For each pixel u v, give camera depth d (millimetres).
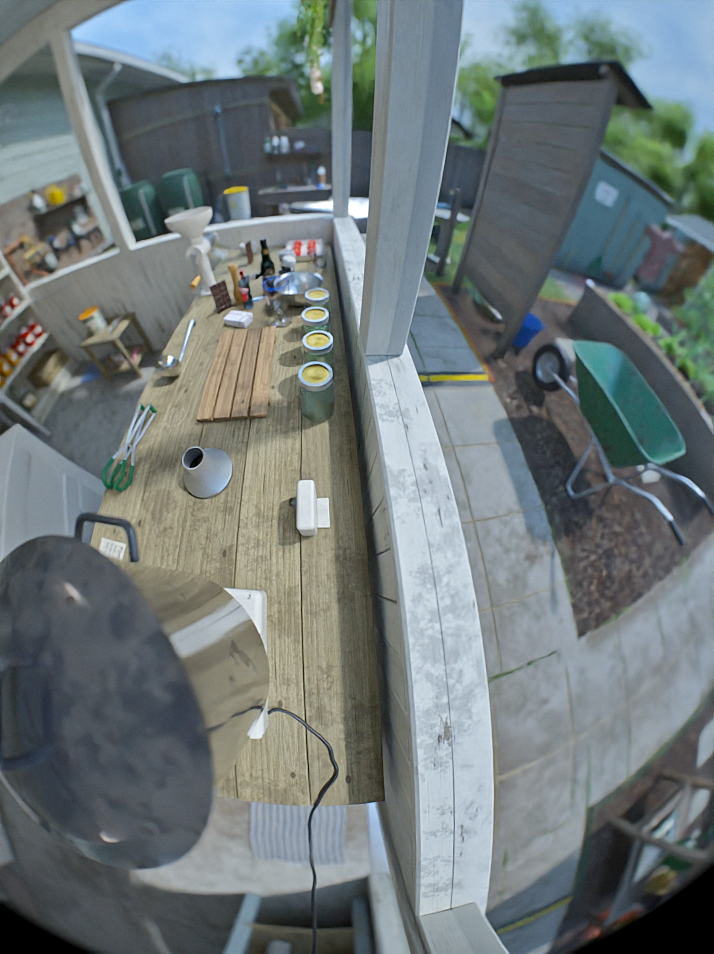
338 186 1137
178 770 60
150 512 474
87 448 1387
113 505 474
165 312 1687
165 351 793
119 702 79
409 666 230
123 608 126
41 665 74
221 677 148
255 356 730
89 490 913
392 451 414
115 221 1085
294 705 276
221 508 489
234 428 607
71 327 1616
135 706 81
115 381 1766
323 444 581
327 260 1192
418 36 121
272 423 615
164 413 634
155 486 511
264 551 442
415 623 262
